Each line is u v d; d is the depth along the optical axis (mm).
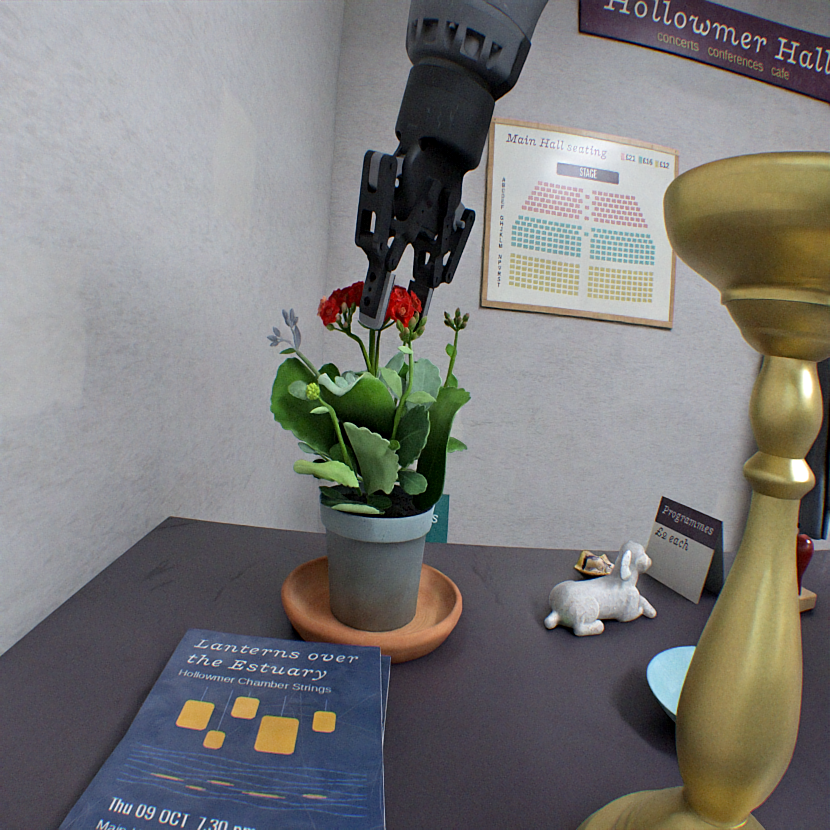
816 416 165
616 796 280
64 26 380
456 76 371
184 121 677
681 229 176
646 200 2116
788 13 2030
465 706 365
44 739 264
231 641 357
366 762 262
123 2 469
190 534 622
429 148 392
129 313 578
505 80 383
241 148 944
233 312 981
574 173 2104
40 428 414
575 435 2228
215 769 241
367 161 373
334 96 2008
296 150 1419
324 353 2183
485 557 641
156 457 675
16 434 379
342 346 2181
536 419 2219
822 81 2047
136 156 555
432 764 307
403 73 2068
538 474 2243
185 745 252
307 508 1957
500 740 331
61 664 337
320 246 1949
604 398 2213
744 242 152
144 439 637
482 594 543
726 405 2222
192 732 263
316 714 295
